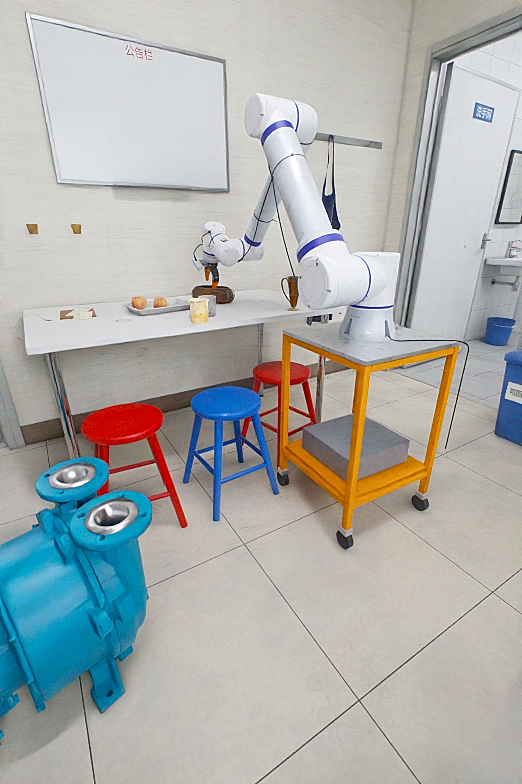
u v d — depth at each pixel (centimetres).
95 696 92.5
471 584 124.5
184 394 247.1
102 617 82.2
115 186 186.9
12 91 156.3
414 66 242.6
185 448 203.8
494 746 85.3
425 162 256.9
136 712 91.6
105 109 173.3
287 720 90.0
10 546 88.8
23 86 157.5
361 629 110.6
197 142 198.0
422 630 110.2
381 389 279.2
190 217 210.5
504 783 79.6
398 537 143.8
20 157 164.8
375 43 231.1
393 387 282.7
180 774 81.1
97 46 164.2
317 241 112.9
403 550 137.9
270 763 82.7
